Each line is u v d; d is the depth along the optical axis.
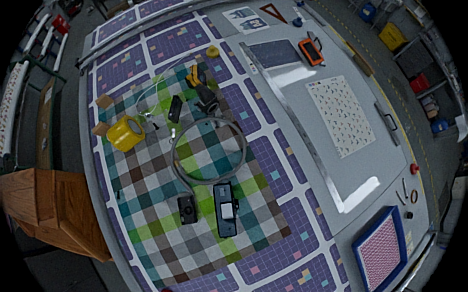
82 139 0.628
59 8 1.741
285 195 0.577
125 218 0.550
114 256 0.509
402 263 0.445
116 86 0.692
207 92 0.508
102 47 0.725
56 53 1.947
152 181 0.587
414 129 1.578
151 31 0.782
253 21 0.788
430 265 0.986
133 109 0.658
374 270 0.472
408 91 1.738
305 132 0.631
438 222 1.195
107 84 0.697
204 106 0.557
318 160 0.605
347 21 2.053
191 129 0.635
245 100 0.665
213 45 0.676
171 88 0.680
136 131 0.601
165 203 0.568
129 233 0.537
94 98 0.680
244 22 0.785
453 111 1.129
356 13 2.172
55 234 0.683
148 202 0.568
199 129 0.634
